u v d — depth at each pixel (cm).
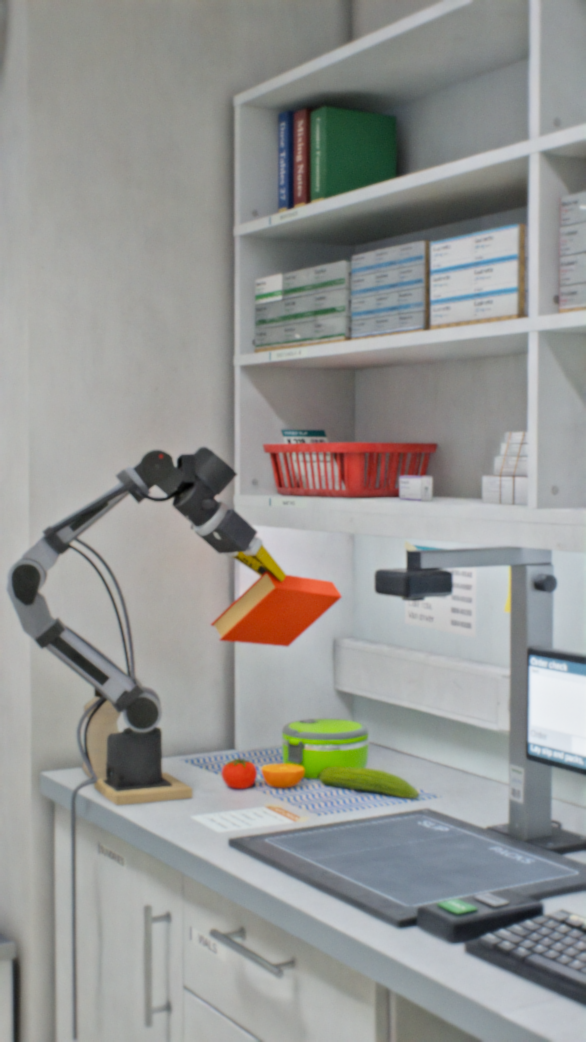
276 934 183.9
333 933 167.2
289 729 245.6
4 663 261.5
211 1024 200.3
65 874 246.9
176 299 262.1
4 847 263.7
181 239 262.2
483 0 202.8
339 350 235.0
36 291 248.3
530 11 192.7
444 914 162.7
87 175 252.4
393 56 231.3
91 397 254.2
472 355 239.0
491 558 195.5
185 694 265.8
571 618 225.6
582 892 180.1
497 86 238.9
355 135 252.5
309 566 274.2
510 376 237.6
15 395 253.7
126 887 224.6
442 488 254.4
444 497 251.4
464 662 244.1
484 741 245.1
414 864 188.4
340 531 235.8
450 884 179.5
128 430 258.1
